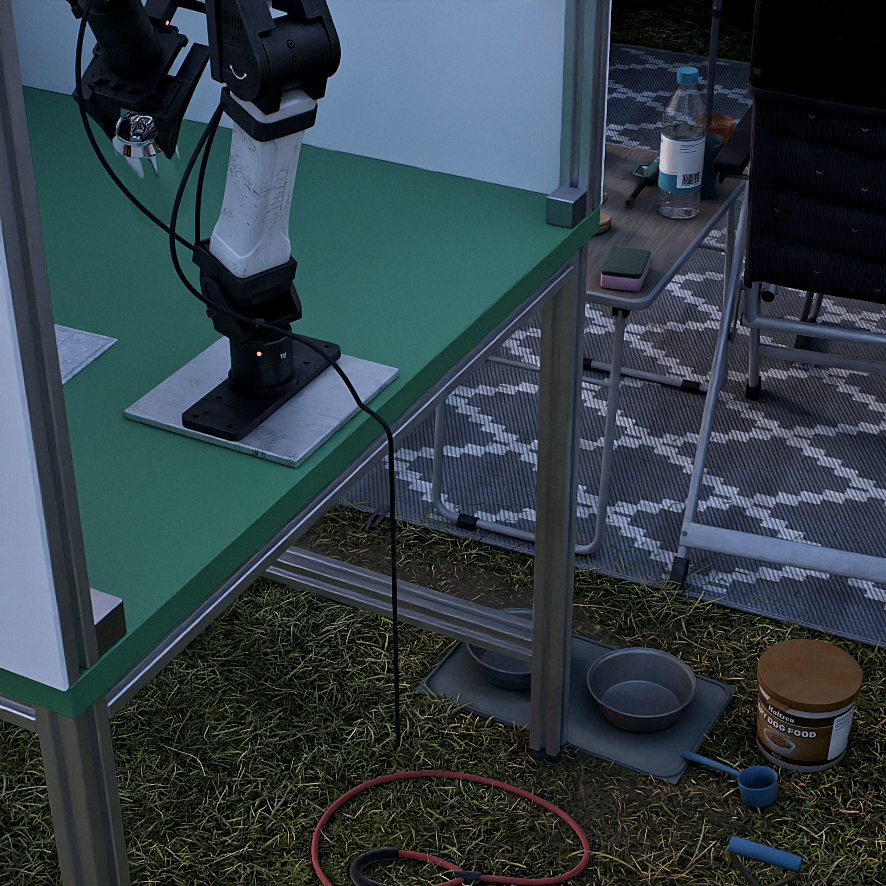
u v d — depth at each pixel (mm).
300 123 1616
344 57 2291
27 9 2505
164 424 1759
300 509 1726
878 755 2662
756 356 3467
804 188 2798
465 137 2262
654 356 3696
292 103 1596
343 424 1767
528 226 2164
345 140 2352
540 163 2228
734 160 2833
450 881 2434
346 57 2290
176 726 2717
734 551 2984
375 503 3239
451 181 2280
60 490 1357
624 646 2889
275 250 1718
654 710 2746
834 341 3751
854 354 3703
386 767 2647
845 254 2858
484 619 2588
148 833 2532
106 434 1758
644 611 2968
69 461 1352
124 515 1637
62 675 1415
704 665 2838
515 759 2661
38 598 1382
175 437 1752
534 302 2129
